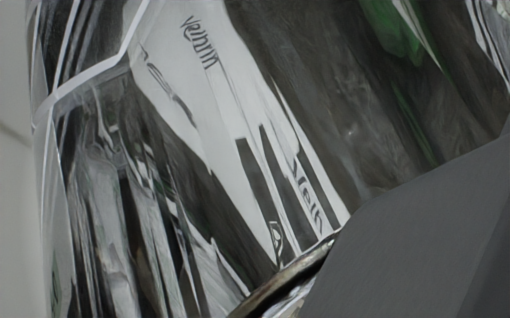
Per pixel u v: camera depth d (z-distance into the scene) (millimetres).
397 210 51
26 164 506
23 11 477
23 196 512
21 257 524
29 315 539
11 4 473
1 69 483
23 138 500
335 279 51
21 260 525
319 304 51
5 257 520
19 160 504
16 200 511
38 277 533
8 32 477
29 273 530
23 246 522
